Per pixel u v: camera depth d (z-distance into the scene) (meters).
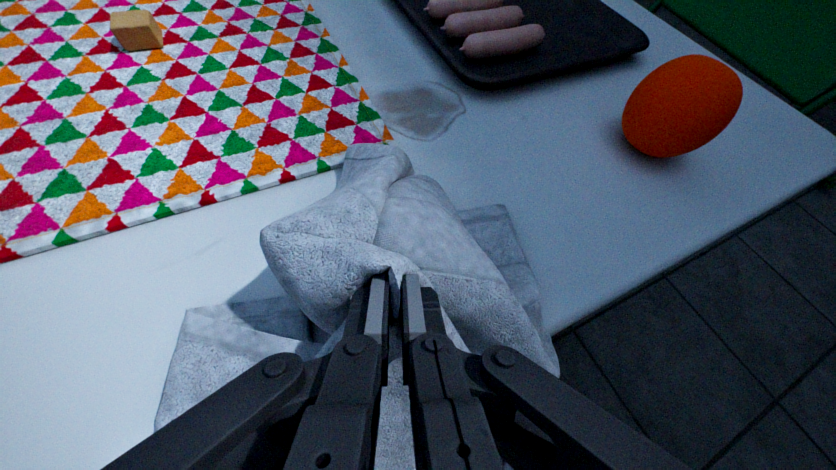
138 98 0.239
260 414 0.062
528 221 0.226
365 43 0.319
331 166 0.227
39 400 0.143
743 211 0.254
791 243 1.210
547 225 0.226
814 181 0.287
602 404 0.840
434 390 0.068
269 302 0.169
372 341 0.081
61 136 0.213
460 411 0.058
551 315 0.191
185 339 0.146
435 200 0.169
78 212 0.186
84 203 0.190
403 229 0.140
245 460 0.070
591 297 0.200
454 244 0.149
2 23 0.266
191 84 0.253
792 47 0.562
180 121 0.232
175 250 0.186
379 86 0.286
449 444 0.052
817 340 1.008
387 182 0.153
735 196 0.262
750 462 0.808
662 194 0.254
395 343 0.125
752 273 1.116
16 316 0.160
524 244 0.215
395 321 0.114
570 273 0.207
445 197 0.194
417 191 0.165
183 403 0.135
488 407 0.076
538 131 0.278
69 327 0.160
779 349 0.978
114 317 0.164
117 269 0.177
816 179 0.289
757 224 1.242
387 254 0.112
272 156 0.224
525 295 0.165
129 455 0.053
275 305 0.168
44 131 0.214
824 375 0.950
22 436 0.136
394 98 0.279
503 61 0.324
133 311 0.167
